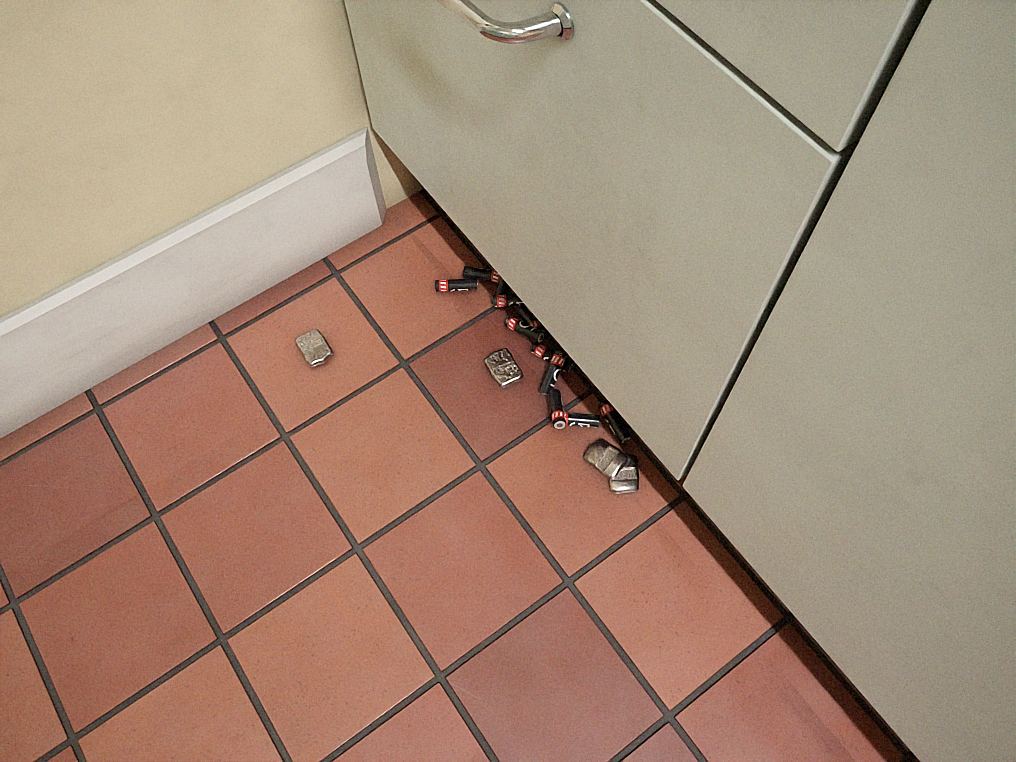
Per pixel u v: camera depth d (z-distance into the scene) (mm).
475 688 761
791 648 773
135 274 831
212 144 786
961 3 260
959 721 509
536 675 765
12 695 764
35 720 753
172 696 762
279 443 877
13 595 806
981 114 275
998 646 432
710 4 353
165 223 823
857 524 484
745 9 338
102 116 696
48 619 795
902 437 404
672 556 814
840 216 357
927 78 285
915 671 522
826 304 397
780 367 462
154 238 828
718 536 826
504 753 735
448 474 857
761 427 517
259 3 706
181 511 843
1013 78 259
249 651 778
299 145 854
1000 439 349
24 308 792
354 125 879
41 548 827
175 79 711
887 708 586
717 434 576
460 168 717
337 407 894
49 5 605
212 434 882
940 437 380
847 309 386
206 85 734
